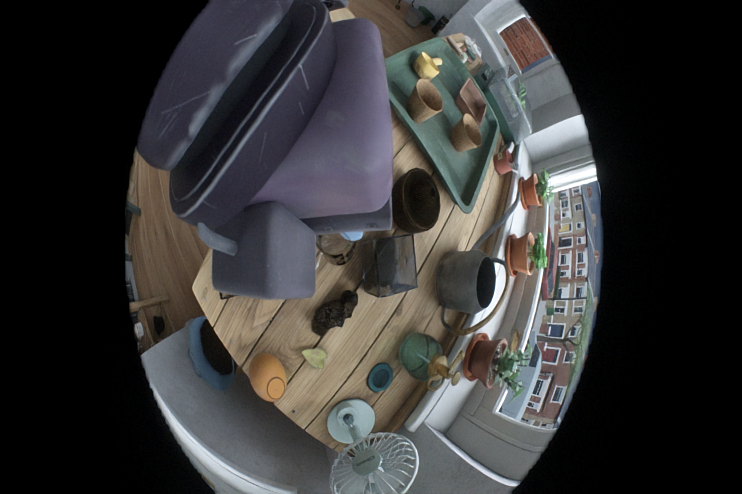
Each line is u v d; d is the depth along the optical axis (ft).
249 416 1.627
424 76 1.494
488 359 1.085
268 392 0.845
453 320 1.551
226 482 0.512
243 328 1.045
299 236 0.214
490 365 1.045
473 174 1.691
